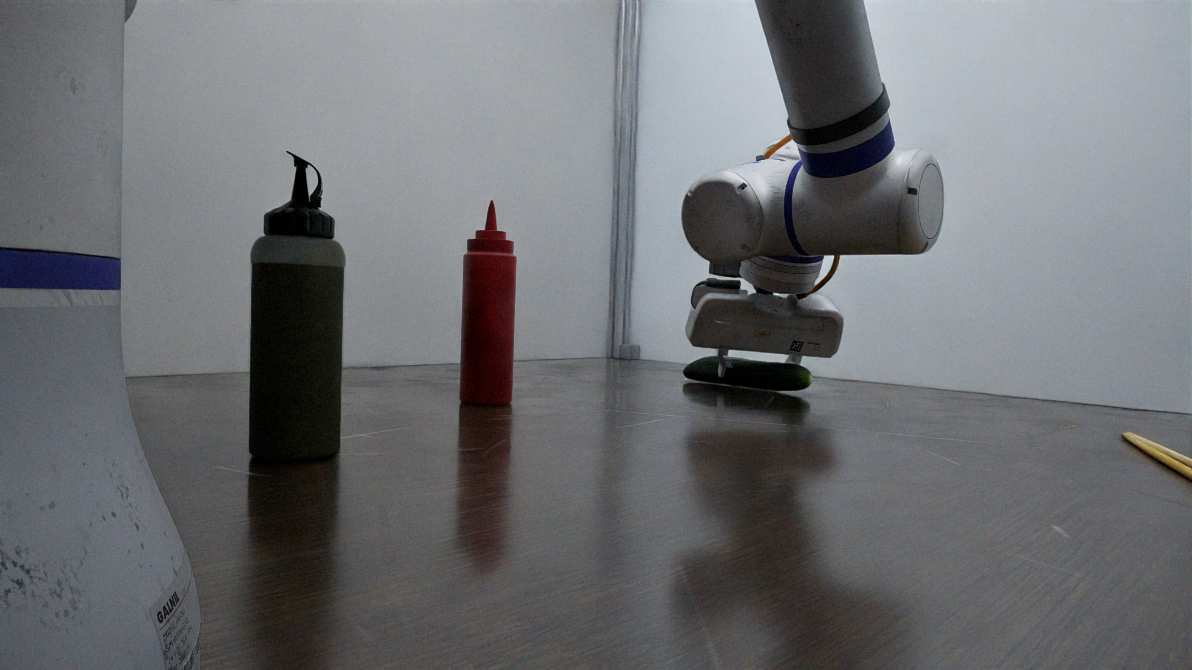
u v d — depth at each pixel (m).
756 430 0.714
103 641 0.175
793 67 0.691
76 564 0.175
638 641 0.263
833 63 0.676
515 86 1.349
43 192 0.175
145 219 0.944
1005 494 0.494
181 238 0.975
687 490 0.477
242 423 0.653
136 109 0.930
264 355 0.508
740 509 0.437
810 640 0.268
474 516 0.404
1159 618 0.296
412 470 0.504
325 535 0.363
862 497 0.474
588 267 1.505
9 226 0.167
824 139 0.718
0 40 0.163
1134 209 0.986
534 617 0.279
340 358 0.536
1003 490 0.505
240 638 0.253
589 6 1.466
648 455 0.581
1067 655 0.262
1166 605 0.310
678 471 0.530
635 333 1.543
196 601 0.227
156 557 0.204
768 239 0.823
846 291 1.248
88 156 0.191
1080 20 1.024
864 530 0.404
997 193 1.095
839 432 0.720
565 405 0.835
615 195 1.535
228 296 1.021
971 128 1.118
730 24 1.389
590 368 1.291
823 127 0.711
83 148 0.188
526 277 1.392
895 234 0.738
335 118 1.114
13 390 0.169
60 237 0.181
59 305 0.182
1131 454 0.655
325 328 0.518
